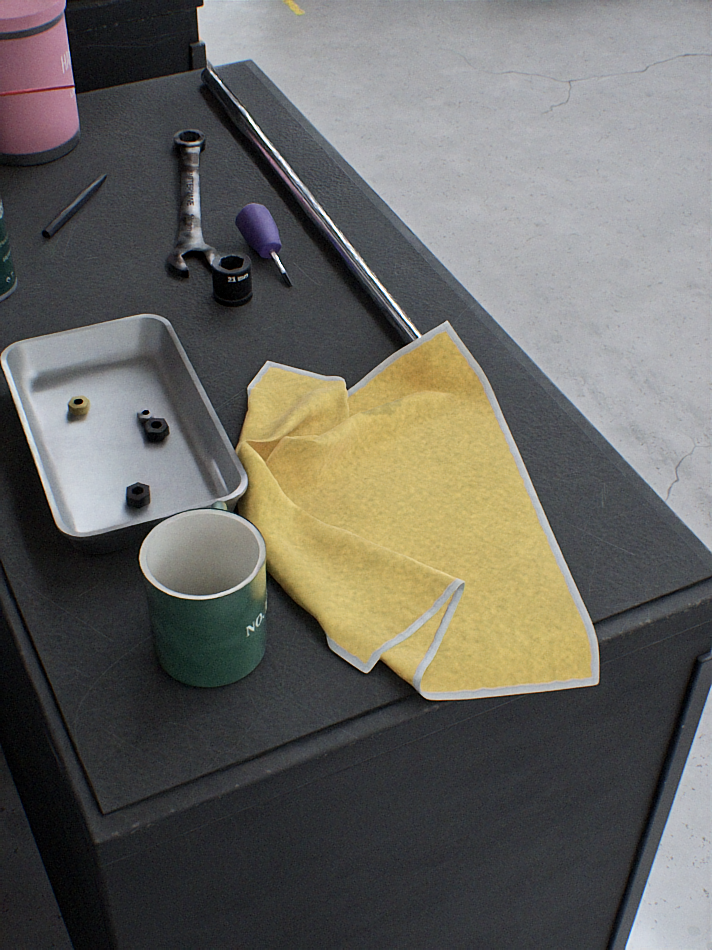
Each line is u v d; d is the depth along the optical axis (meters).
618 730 1.053
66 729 0.882
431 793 0.980
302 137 1.448
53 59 1.336
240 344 1.180
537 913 1.215
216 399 1.124
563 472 1.066
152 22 1.677
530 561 0.993
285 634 0.939
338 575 0.975
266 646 0.931
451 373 1.129
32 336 1.183
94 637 0.934
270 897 0.970
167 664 0.899
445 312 1.220
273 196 1.360
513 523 1.021
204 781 0.854
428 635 0.937
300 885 0.979
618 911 1.303
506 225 3.043
